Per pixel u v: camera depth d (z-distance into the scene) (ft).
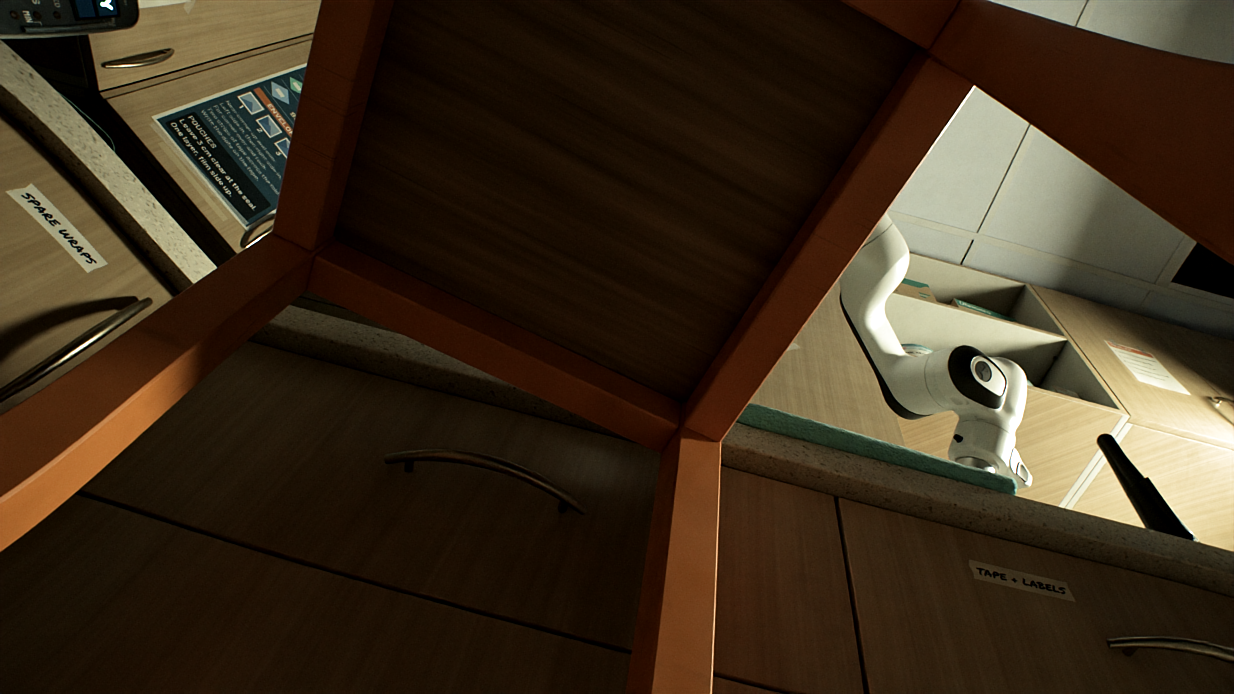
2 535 1.013
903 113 1.381
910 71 1.393
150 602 1.385
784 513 2.026
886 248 3.381
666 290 1.775
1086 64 0.778
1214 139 0.552
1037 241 7.123
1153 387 5.607
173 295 2.094
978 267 7.343
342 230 1.821
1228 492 5.295
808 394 4.386
